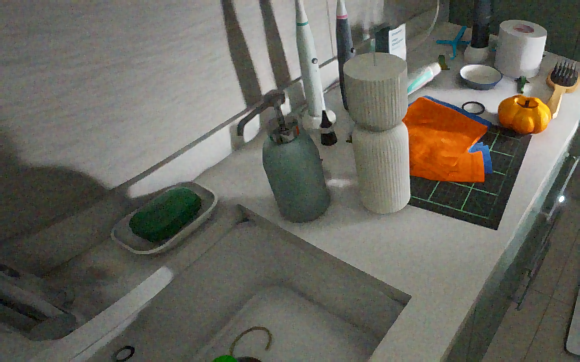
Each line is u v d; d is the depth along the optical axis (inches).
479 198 22.99
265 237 21.15
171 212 17.20
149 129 17.60
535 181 24.85
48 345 13.70
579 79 34.52
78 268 15.93
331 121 23.98
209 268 19.46
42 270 15.43
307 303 23.61
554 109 30.21
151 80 16.82
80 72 14.45
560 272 62.34
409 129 24.96
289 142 16.98
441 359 16.57
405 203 21.62
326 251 19.01
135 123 16.89
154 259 16.87
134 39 15.57
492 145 26.55
